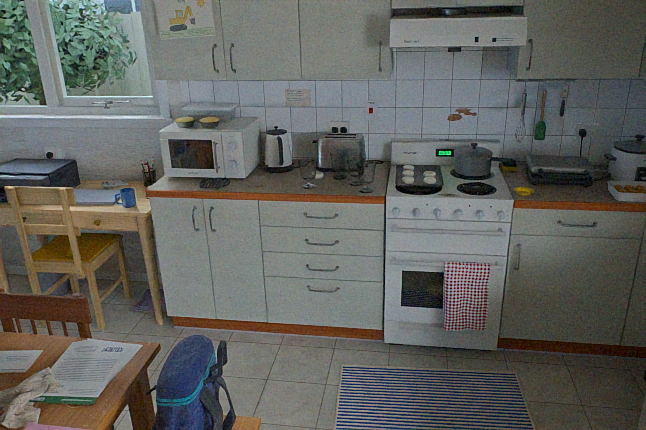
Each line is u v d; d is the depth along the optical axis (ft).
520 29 7.960
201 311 10.374
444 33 8.122
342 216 9.196
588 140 9.982
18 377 5.680
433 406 8.605
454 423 8.257
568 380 9.111
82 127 11.486
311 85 10.391
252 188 9.439
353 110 10.444
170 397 4.949
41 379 5.398
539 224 8.720
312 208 9.227
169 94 10.920
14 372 5.757
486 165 9.486
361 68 9.090
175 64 9.555
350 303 9.802
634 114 9.696
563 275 8.977
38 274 11.831
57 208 10.298
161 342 10.426
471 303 9.078
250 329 10.600
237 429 6.270
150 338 10.557
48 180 10.531
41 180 10.341
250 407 8.728
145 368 5.841
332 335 10.358
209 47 9.352
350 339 10.334
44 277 11.842
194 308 10.373
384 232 9.258
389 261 9.278
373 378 9.263
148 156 11.499
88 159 11.745
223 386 5.516
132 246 12.397
